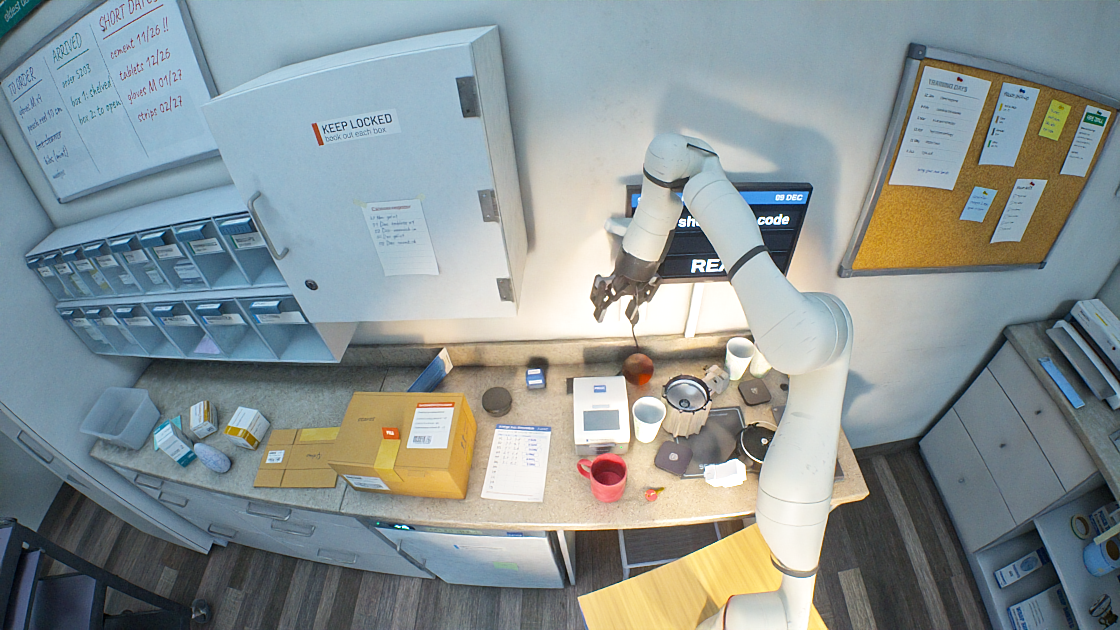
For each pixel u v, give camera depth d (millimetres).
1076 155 678
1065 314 1095
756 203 807
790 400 474
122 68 636
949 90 652
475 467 992
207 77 679
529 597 1457
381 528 1001
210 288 873
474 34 562
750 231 473
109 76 642
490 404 1092
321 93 513
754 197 799
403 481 877
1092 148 653
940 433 1485
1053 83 576
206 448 915
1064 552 780
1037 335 1067
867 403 1425
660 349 1180
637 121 779
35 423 801
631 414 1079
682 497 890
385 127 550
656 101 751
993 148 715
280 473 975
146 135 751
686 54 689
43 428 828
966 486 1279
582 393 990
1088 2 444
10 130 680
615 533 1640
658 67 708
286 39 660
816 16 618
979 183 782
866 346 1200
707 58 691
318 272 727
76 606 742
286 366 1292
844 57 660
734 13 633
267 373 1270
